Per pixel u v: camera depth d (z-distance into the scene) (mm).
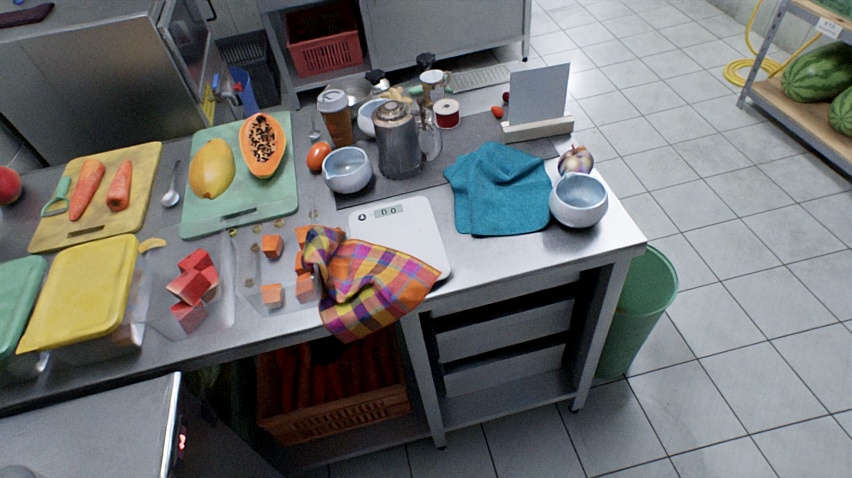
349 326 862
